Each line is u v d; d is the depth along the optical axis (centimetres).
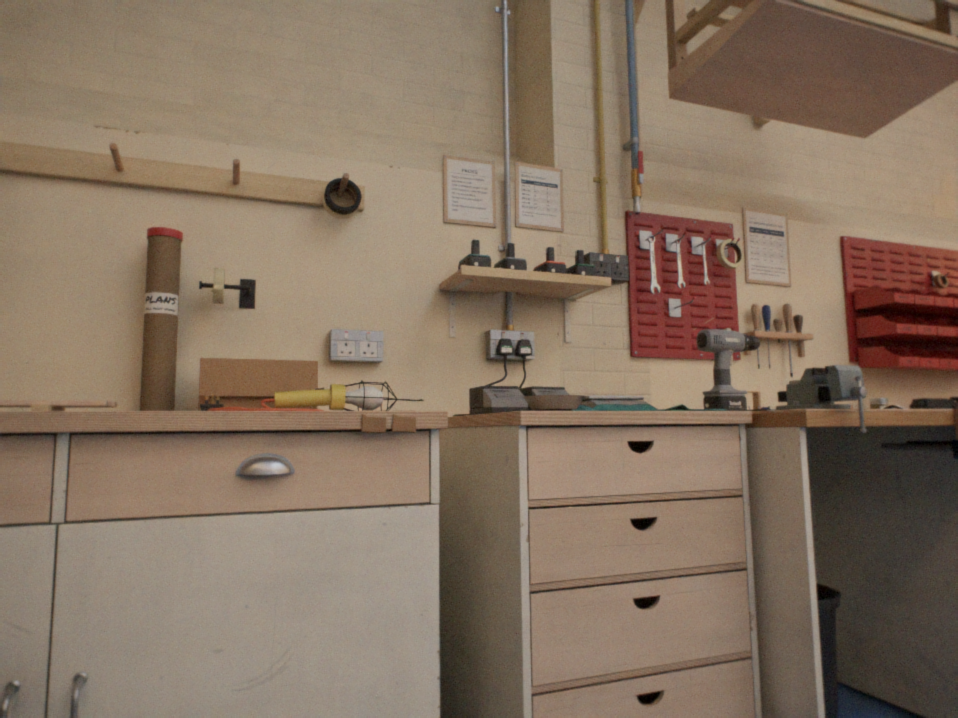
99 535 110.1
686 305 225.5
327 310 182.7
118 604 110.0
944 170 332.1
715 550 150.8
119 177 165.5
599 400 186.8
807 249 250.9
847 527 216.3
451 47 239.4
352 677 122.1
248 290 168.9
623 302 218.2
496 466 147.3
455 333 195.0
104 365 161.6
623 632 140.0
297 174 184.0
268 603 118.3
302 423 121.5
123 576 110.7
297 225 182.4
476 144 238.7
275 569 119.4
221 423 116.6
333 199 184.6
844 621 216.4
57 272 160.2
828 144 304.1
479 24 244.7
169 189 170.9
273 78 214.7
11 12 189.5
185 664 112.6
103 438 112.1
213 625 114.8
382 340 183.1
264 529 119.5
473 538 159.8
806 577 143.0
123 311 164.4
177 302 161.5
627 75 229.3
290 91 216.2
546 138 220.9
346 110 222.4
